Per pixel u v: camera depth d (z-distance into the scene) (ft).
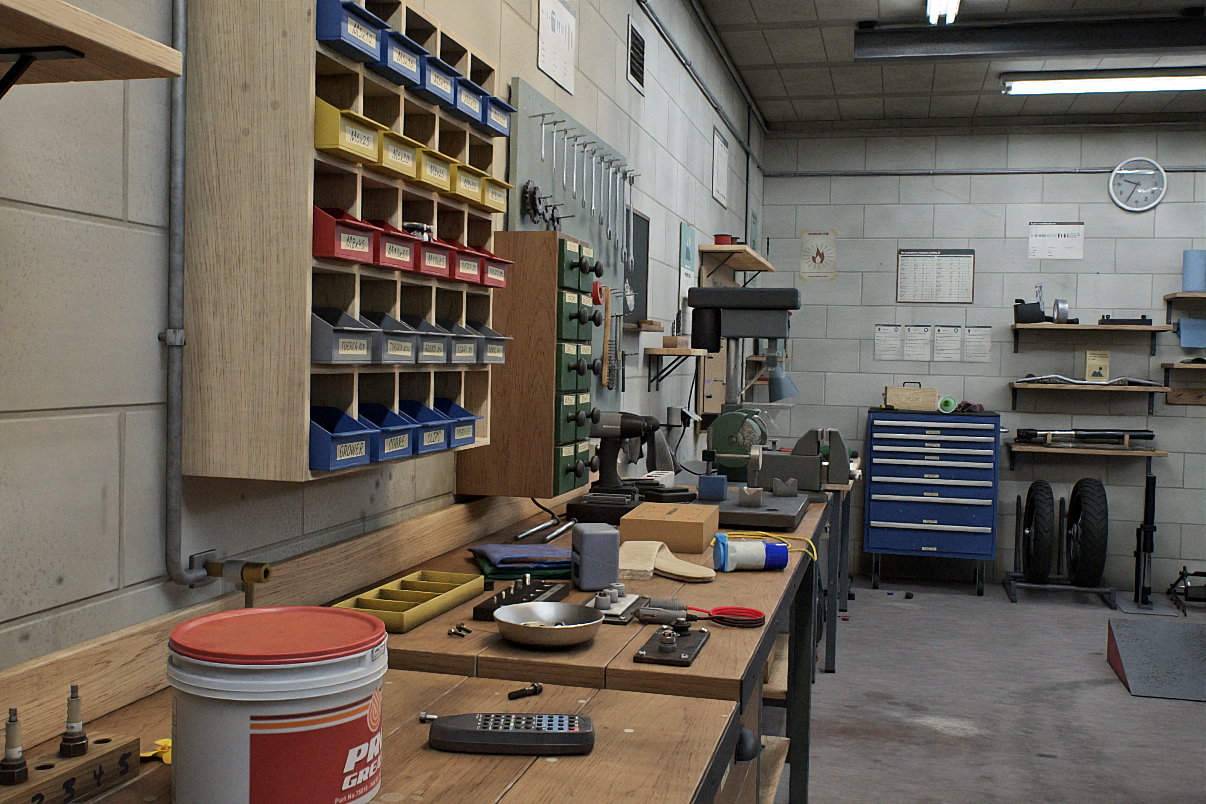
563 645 4.737
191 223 4.397
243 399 4.362
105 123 4.009
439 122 5.604
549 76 9.014
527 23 8.451
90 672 3.921
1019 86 18.680
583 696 4.378
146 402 4.280
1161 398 21.440
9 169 3.582
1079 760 12.293
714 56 16.762
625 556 6.619
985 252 22.129
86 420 3.963
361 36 4.438
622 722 4.077
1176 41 15.230
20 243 3.637
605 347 10.150
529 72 8.531
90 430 3.984
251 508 5.007
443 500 7.151
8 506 3.621
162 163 4.328
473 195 5.675
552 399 7.131
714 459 8.908
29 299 3.683
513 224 8.039
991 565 22.247
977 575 20.901
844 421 22.851
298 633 3.357
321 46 4.336
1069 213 21.746
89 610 4.006
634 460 11.779
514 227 8.038
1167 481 21.451
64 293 3.838
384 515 6.325
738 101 19.326
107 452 4.074
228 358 4.373
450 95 5.343
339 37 4.286
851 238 22.728
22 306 3.654
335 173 4.660
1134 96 20.067
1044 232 21.846
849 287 22.762
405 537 6.445
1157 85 18.187
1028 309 21.246
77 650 3.861
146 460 4.290
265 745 3.079
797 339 23.032
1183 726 13.533
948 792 11.300
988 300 22.138
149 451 4.306
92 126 3.945
